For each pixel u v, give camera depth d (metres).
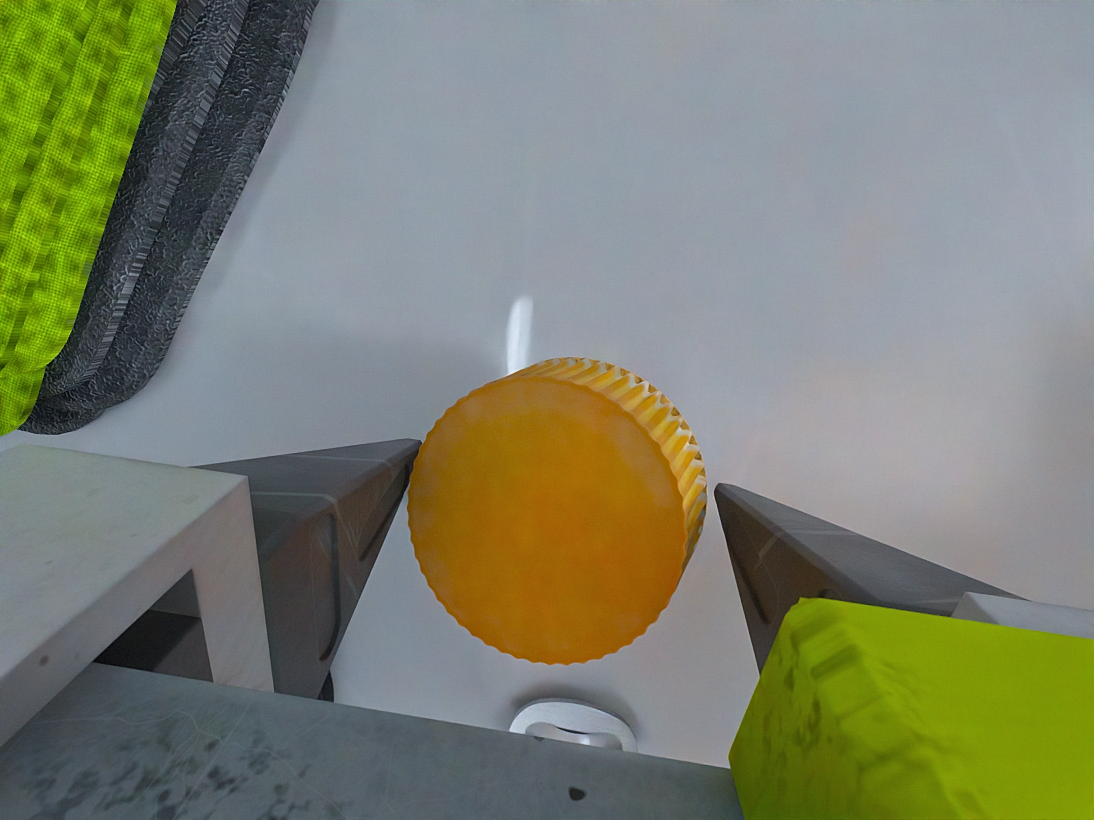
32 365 0.122
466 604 0.094
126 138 0.116
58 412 0.144
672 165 0.137
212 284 0.149
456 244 0.143
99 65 0.112
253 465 0.074
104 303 0.130
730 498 0.098
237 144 0.134
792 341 0.137
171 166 0.126
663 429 0.092
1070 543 0.133
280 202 0.146
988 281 0.132
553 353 0.142
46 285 0.119
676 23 0.135
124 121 0.115
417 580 0.148
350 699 0.152
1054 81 0.129
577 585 0.087
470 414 0.092
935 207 0.132
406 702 0.150
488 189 0.141
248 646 0.050
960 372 0.134
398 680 0.150
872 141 0.133
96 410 0.141
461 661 0.148
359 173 0.144
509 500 0.090
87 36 0.111
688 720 0.144
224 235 0.148
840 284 0.135
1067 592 0.134
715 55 0.135
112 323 0.132
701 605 0.142
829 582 0.063
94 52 0.111
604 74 0.138
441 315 0.144
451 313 0.144
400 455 0.096
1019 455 0.133
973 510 0.135
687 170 0.137
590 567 0.086
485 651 0.148
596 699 0.146
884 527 0.137
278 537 0.054
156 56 0.115
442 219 0.143
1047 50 0.129
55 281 0.119
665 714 0.144
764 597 0.081
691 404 0.140
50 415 0.144
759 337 0.137
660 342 0.140
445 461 0.094
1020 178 0.130
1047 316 0.131
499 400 0.090
